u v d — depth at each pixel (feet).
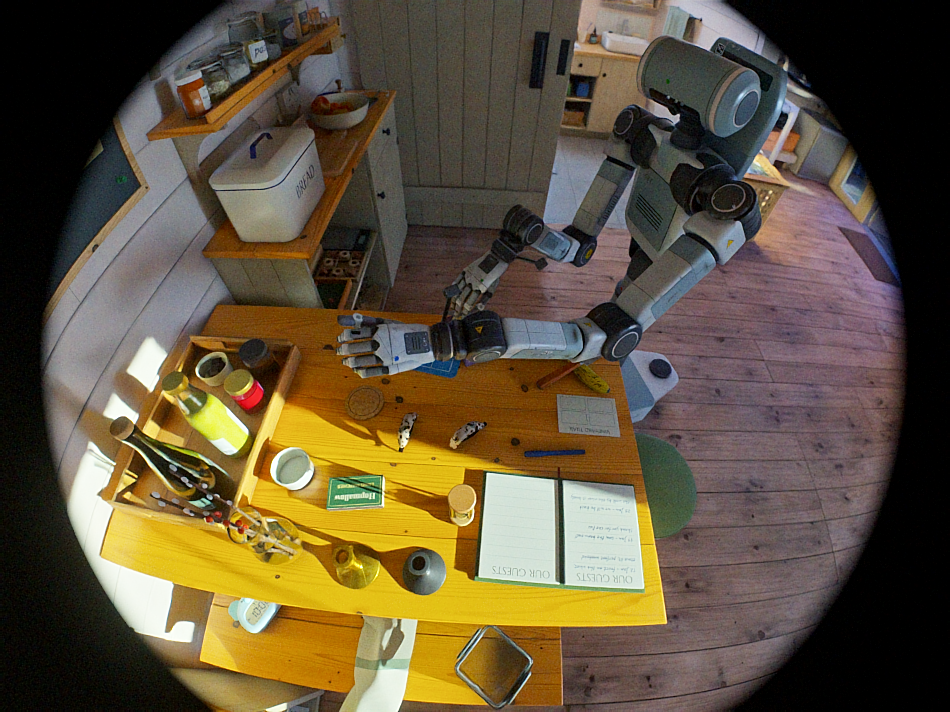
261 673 2.613
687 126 2.394
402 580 2.273
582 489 2.602
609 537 2.414
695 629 4.068
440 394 3.074
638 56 9.642
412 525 2.473
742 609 4.170
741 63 2.109
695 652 3.912
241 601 2.809
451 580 2.284
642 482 2.685
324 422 2.895
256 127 3.856
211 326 3.433
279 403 2.898
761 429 5.691
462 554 2.377
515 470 2.718
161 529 2.343
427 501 2.570
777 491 5.103
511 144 6.954
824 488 5.085
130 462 2.449
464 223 8.408
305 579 2.243
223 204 3.080
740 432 5.655
